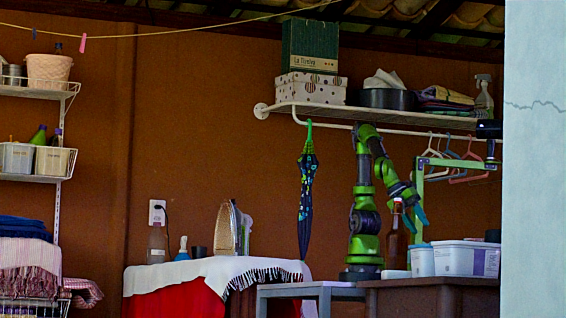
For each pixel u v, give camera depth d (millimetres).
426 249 4661
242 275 5930
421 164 5443
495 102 7898
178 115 7259
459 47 7936
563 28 2778
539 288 2785
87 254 7027
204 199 7265
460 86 7845
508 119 2933
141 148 7174
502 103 7893
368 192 5304
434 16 7710
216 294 5975
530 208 2835
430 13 7752
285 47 7389
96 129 7102
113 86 7153
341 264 7497
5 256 6534
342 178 7545
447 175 7765
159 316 6555
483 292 4507
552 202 2767
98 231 7057
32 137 6985
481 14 7906
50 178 6784
